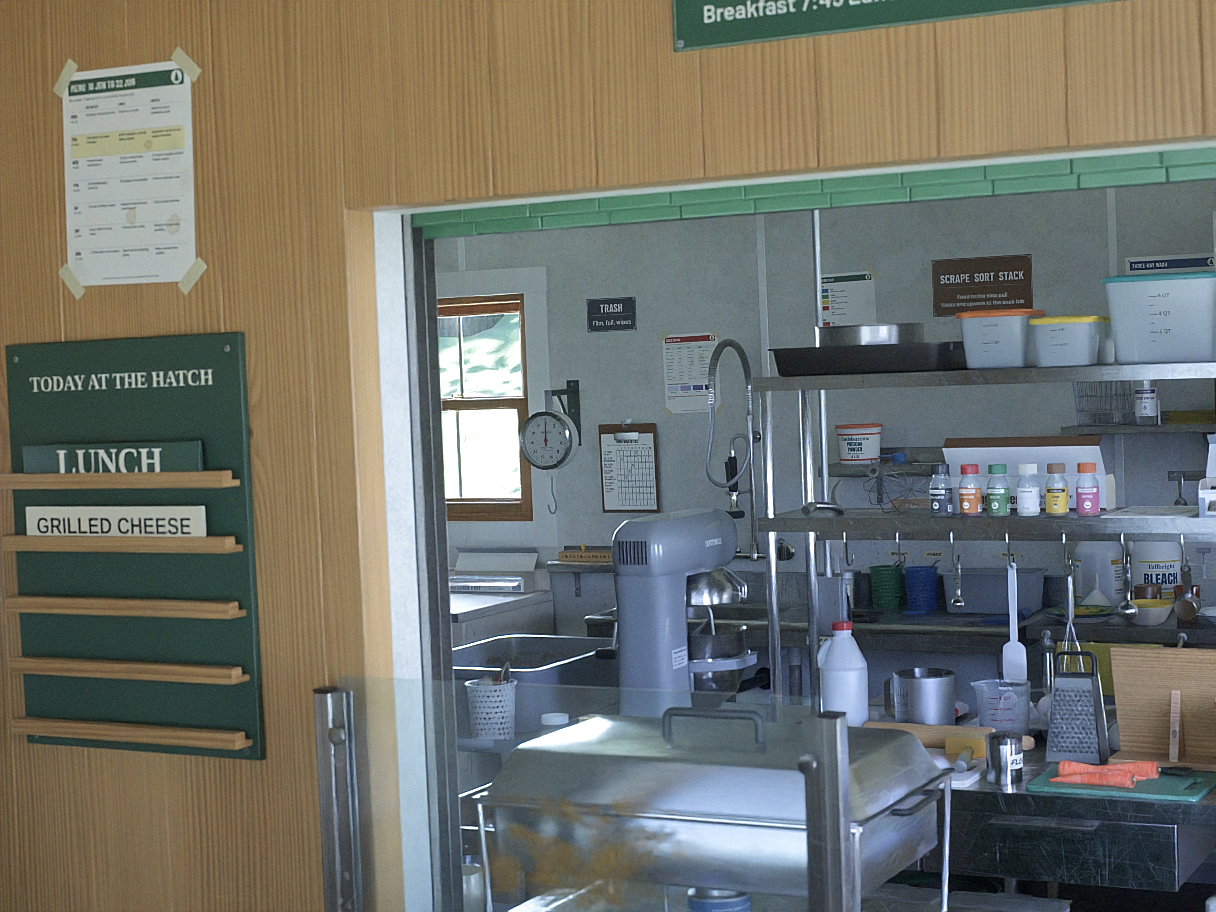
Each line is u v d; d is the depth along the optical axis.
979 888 6.414
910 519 4.176
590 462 7.370
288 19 2.471
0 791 2.782
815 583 4.538
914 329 4.253
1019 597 6.395
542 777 2.707
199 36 2.538
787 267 6.957
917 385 4.151
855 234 6.832
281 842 2.554
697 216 2.397
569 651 5.089
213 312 2.553
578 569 7.265
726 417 7.101
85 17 2.625
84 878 2.718
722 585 4.540
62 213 2.664
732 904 2.729
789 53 2.163
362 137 2.430
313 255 2.475
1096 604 6.185
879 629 6.163
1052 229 6.511
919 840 2.703
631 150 2.260
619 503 7.301
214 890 2.611
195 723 2.592
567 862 2.691
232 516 2.542
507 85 2.330
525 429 6.975
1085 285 6.471
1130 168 2.126
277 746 2.547
